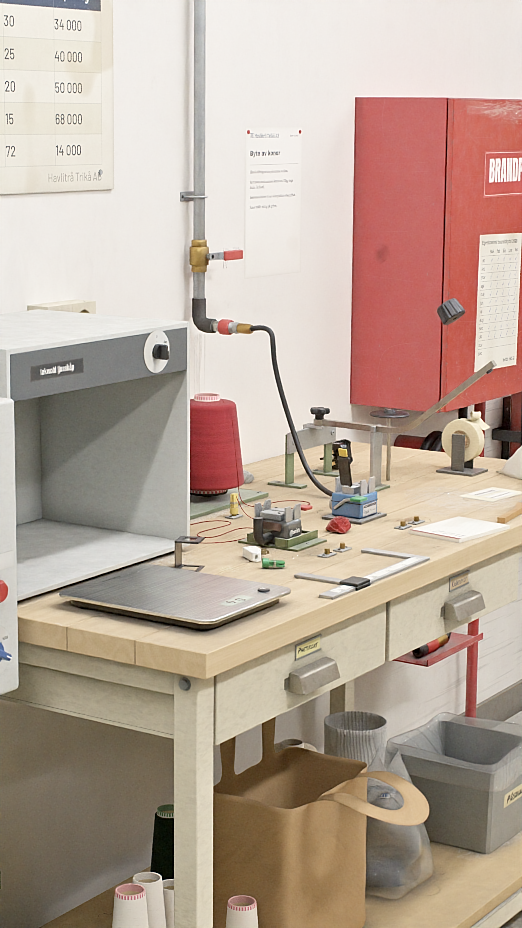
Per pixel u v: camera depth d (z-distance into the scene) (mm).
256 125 3667
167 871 3336
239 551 3003
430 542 3078
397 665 4412
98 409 3056
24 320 2935
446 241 3904
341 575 2852
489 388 4131
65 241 3210
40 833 3327
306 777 3303
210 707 2519
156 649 2477
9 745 3227
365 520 3218
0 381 2590
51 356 2660
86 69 3200
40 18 3085
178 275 3500
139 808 3578
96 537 3021
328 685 2784
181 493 2989
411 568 2901
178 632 2531
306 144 3829
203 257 3486
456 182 3895
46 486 3141
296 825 3030
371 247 4002
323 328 3963
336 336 4012
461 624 3143
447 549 3030
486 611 3221
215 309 3615
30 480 3122
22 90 3067
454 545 3058
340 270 3997
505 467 3661
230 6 3549
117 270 3341
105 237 3302
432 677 4574
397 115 3921
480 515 3290
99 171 3256
